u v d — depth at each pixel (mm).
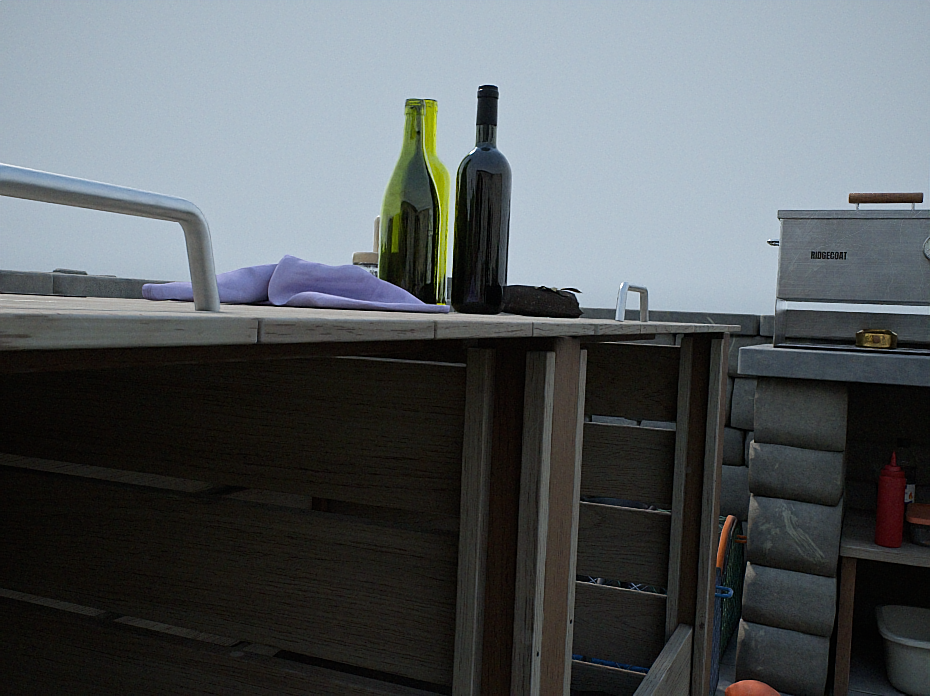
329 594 747
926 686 2090
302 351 536
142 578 823
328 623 748
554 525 665
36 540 872
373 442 727
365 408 729
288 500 1596
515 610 643
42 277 1164
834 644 2322
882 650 2413
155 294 880
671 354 1426
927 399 2447
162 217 351
